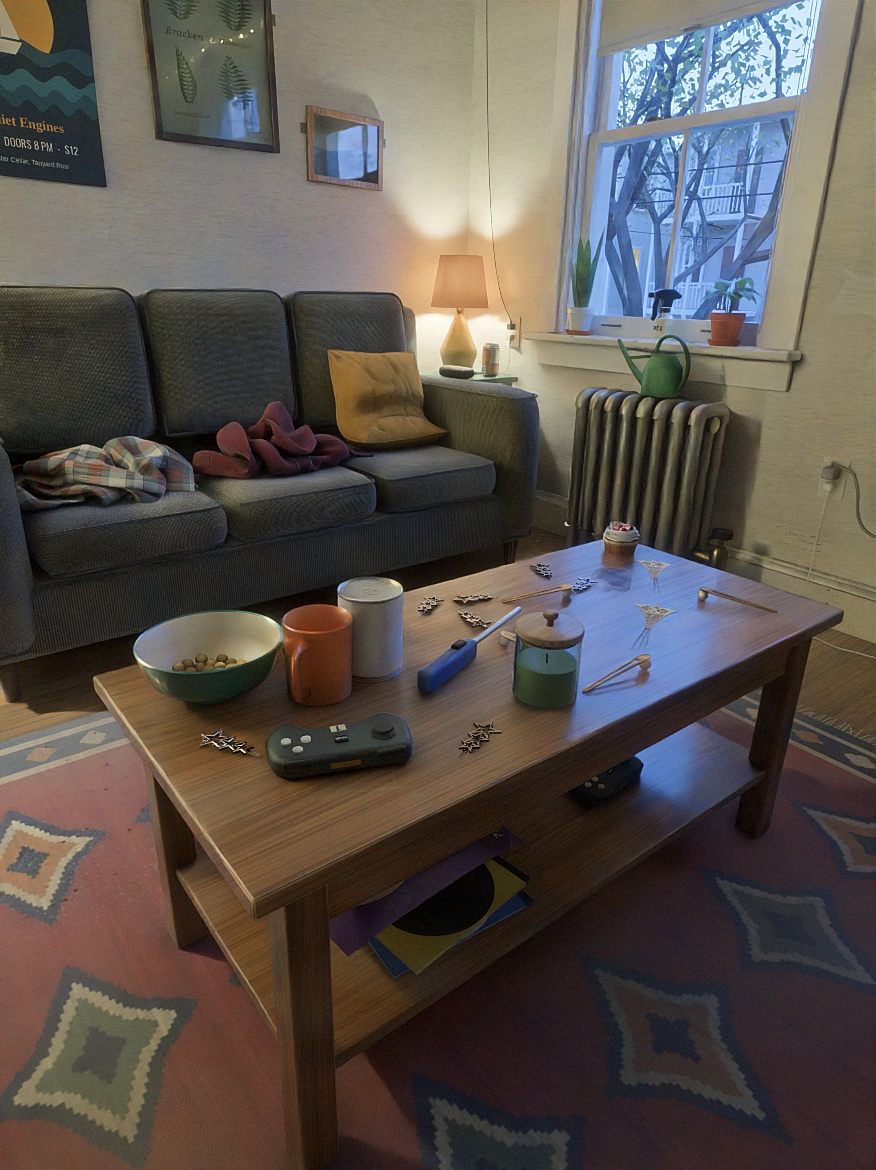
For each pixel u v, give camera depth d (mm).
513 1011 972
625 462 2354
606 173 2497
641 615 1125
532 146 2634
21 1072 884
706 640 1047
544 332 2747
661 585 1243
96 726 1580
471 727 826
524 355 2878
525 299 2813
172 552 1769
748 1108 861
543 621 868
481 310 3013
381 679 916
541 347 2779
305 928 665
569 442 2790
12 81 1960
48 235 2115
